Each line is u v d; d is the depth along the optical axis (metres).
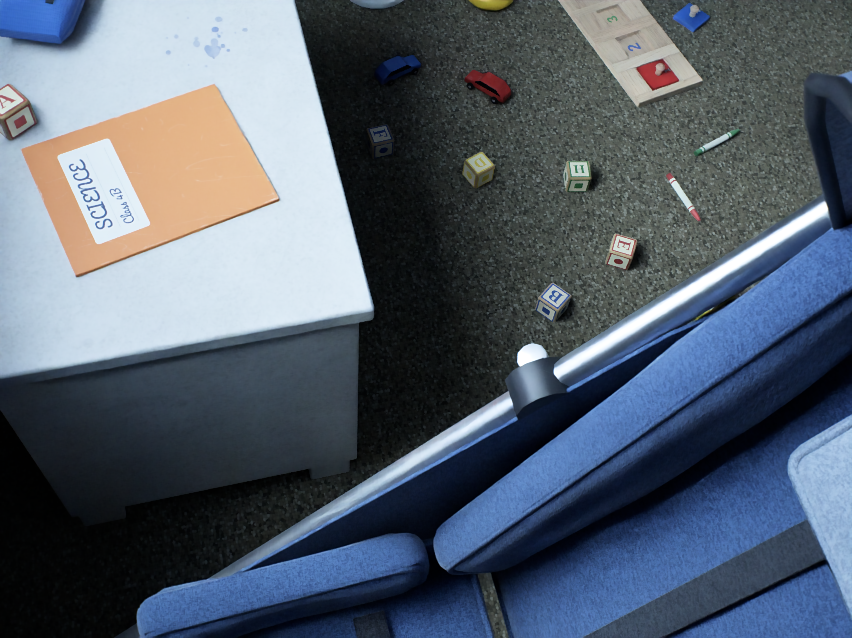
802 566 0.601
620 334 0.634
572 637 0.756
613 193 1.576
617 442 0.633
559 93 1.669
